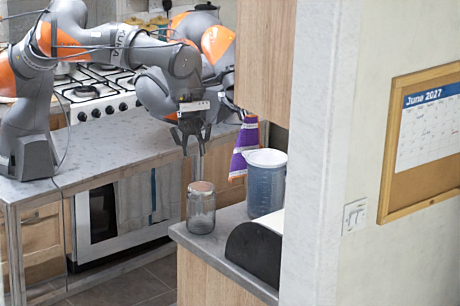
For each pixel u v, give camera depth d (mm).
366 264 2401
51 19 2817
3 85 3129
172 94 2854
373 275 2438
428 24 2224
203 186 2845
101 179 3356
